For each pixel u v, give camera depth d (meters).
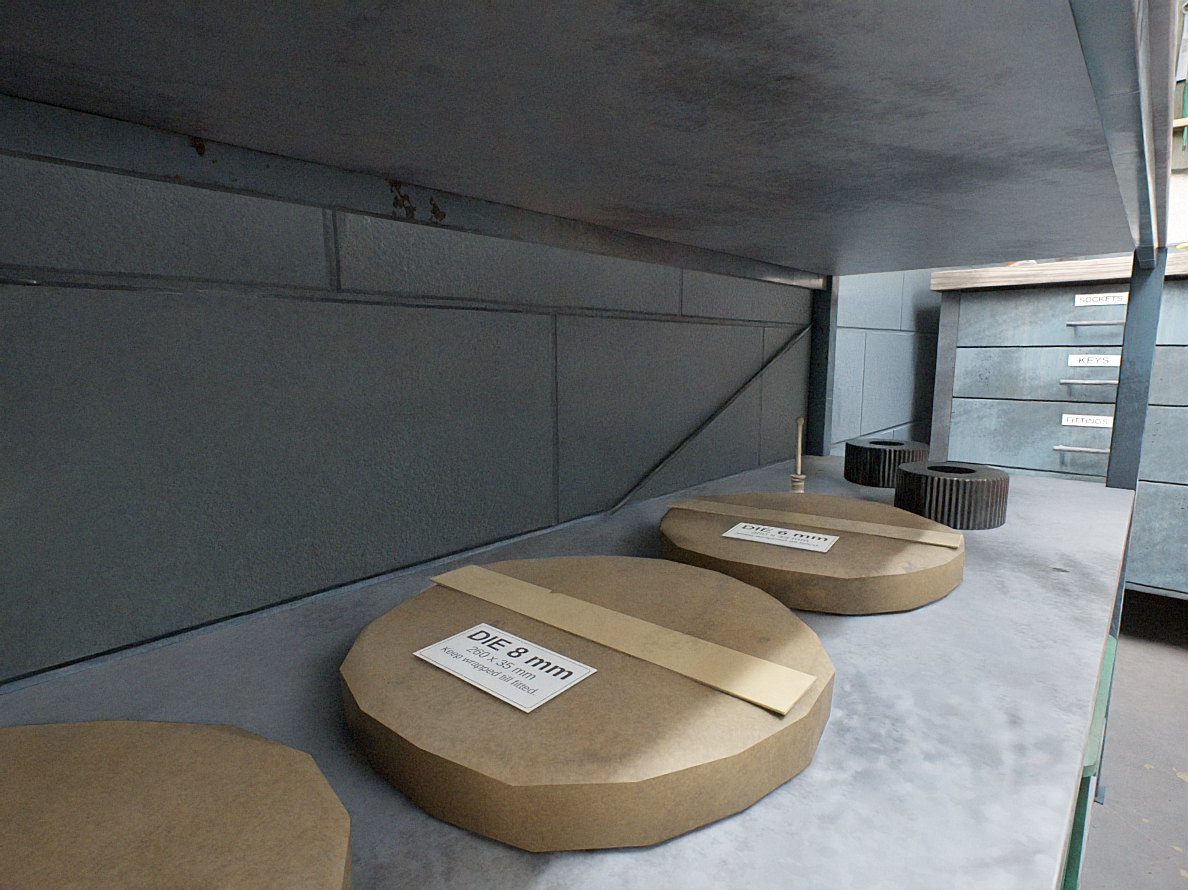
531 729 0.277
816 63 0.309
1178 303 1.330
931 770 0.308
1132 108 0.293
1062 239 0.807
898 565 0.489
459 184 0.528
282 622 0.481
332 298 0.512
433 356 0.589
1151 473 1.390
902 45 0.292
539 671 0.323
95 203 0.395
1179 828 0.931
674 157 0.458
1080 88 0.341
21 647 0.389
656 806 0.255
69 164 0.371
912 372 1.735
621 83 0.331
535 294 0.676
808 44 0.290
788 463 1.150
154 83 0.328
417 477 0.589
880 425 1.575
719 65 0.311
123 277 0.409
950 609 0.498
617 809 0.251
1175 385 1.348
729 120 0.385
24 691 0.384
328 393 0.518
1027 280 1.464
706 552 0.533
